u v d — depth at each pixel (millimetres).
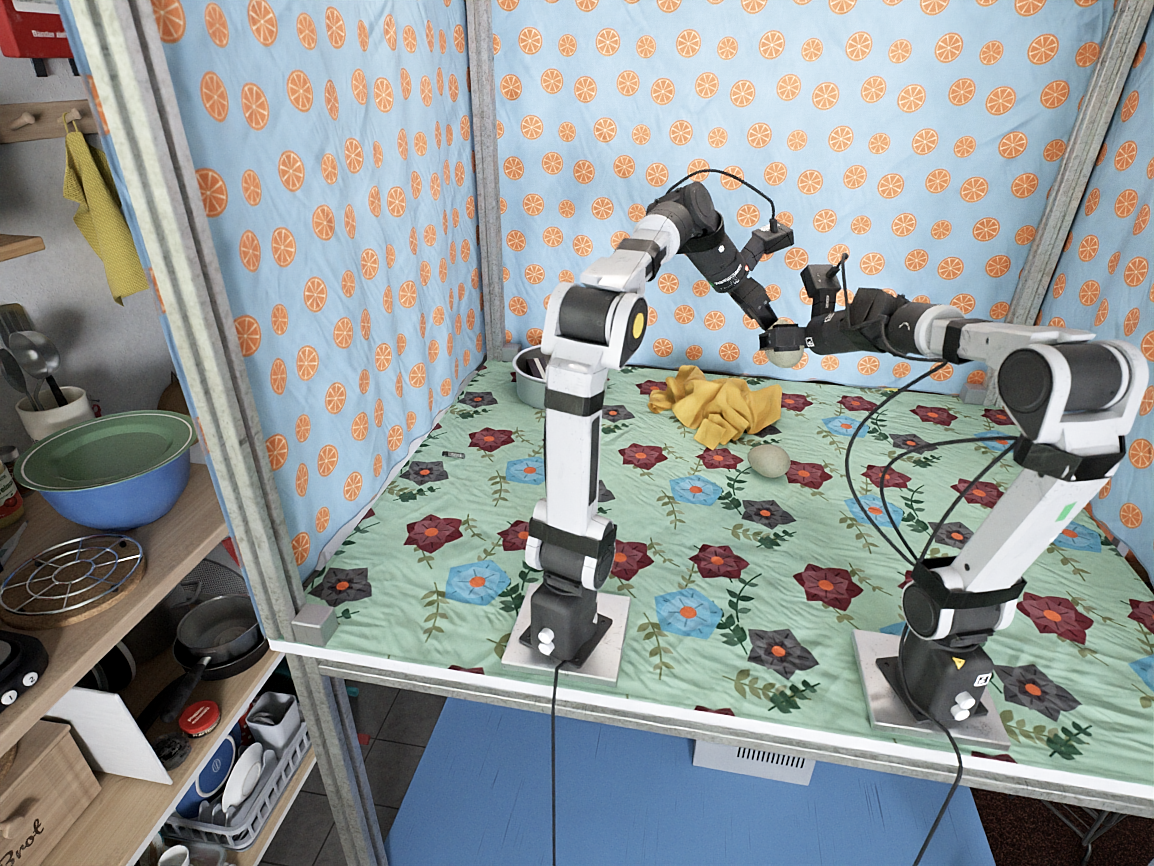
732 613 896
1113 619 899
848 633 868
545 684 789
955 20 1178
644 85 1320
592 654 812
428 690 849
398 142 1063
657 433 1325
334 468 998
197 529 1115
